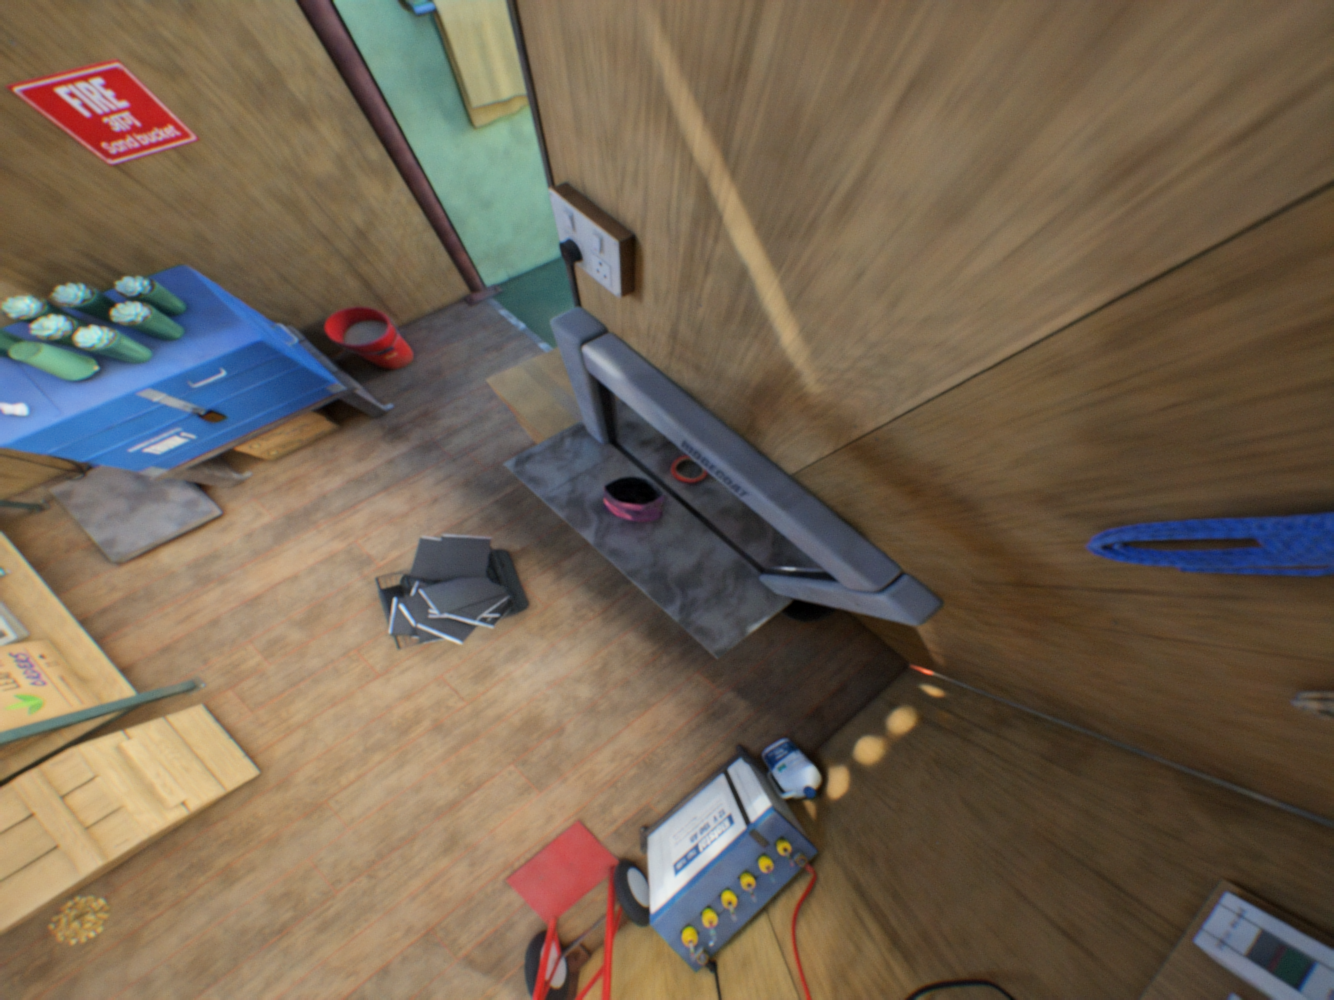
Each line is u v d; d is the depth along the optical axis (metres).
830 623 1.671
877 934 0.891
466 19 1.064
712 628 0.923
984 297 0.417
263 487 1.622
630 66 0.491
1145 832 0.781
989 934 0.783
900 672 1.641
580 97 0.581
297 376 1.328
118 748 1.125
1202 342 0.331
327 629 1.499
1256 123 0.242
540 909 1.319
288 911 1.268
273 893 1.277
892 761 1.280
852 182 0.420
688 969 1.072
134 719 1.371
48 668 1.209
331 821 1.341
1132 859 0.758
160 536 1.468
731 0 0.373
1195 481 0.413
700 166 0.531
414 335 1.873
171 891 1.257
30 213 0.976
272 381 1.291
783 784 1.310
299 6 0.947
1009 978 0.716
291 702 1.425
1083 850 0.812
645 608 1.622
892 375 0.577
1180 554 0.460
